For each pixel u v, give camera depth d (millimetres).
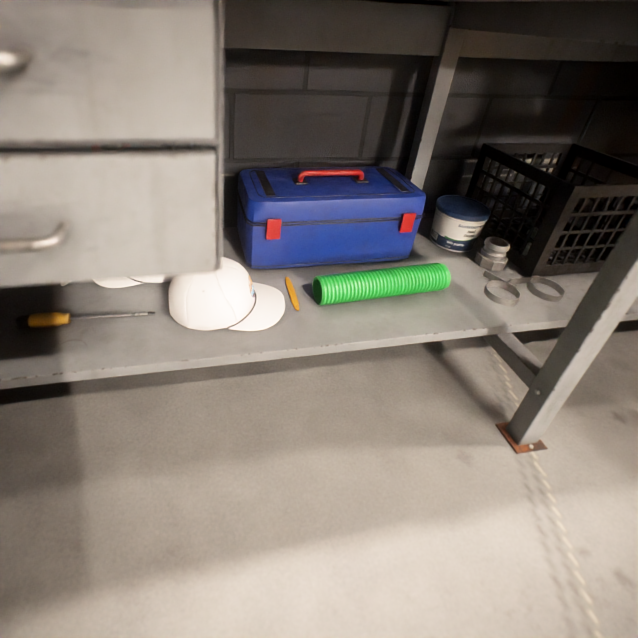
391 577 655
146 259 440
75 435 834
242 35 948
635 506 777
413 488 777
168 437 841
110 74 340
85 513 711
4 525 692
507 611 630
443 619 616
